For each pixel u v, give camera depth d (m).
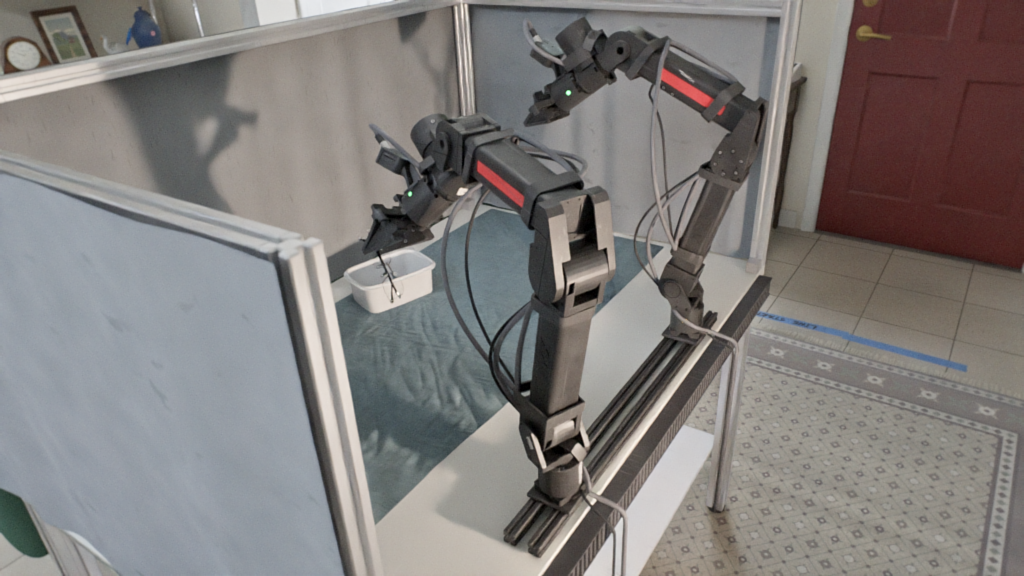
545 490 0.992
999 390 2.422
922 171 3.208
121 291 0.572
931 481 2.058
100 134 1.151
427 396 1.261
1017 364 2.548
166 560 0.828
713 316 1.423
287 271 0.452
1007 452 2.150
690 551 1.873
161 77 1.218
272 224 1.489
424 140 1.001
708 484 1.956
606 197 0.794
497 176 0.857
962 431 2.240
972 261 3.240
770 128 1.490
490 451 1.130
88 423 0.764
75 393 0.747
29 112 1.059
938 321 2.817
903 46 3.051
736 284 1.577
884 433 2.246
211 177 1.341
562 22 1.694
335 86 1.541
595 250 0.810
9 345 0.796
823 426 2.286
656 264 1.677
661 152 1.689
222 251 0.469
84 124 1.131
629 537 1.634
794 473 2.108
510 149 0.877
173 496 0.720
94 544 0.976
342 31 1.525
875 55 3.124
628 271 1.650
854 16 3.108
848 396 2.416
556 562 0.939
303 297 0.464
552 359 0.872
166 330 0.550
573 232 0.811
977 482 2.048
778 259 3.343
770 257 3.364
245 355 0.512
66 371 0.734
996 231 3.139
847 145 3.342
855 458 2.153
